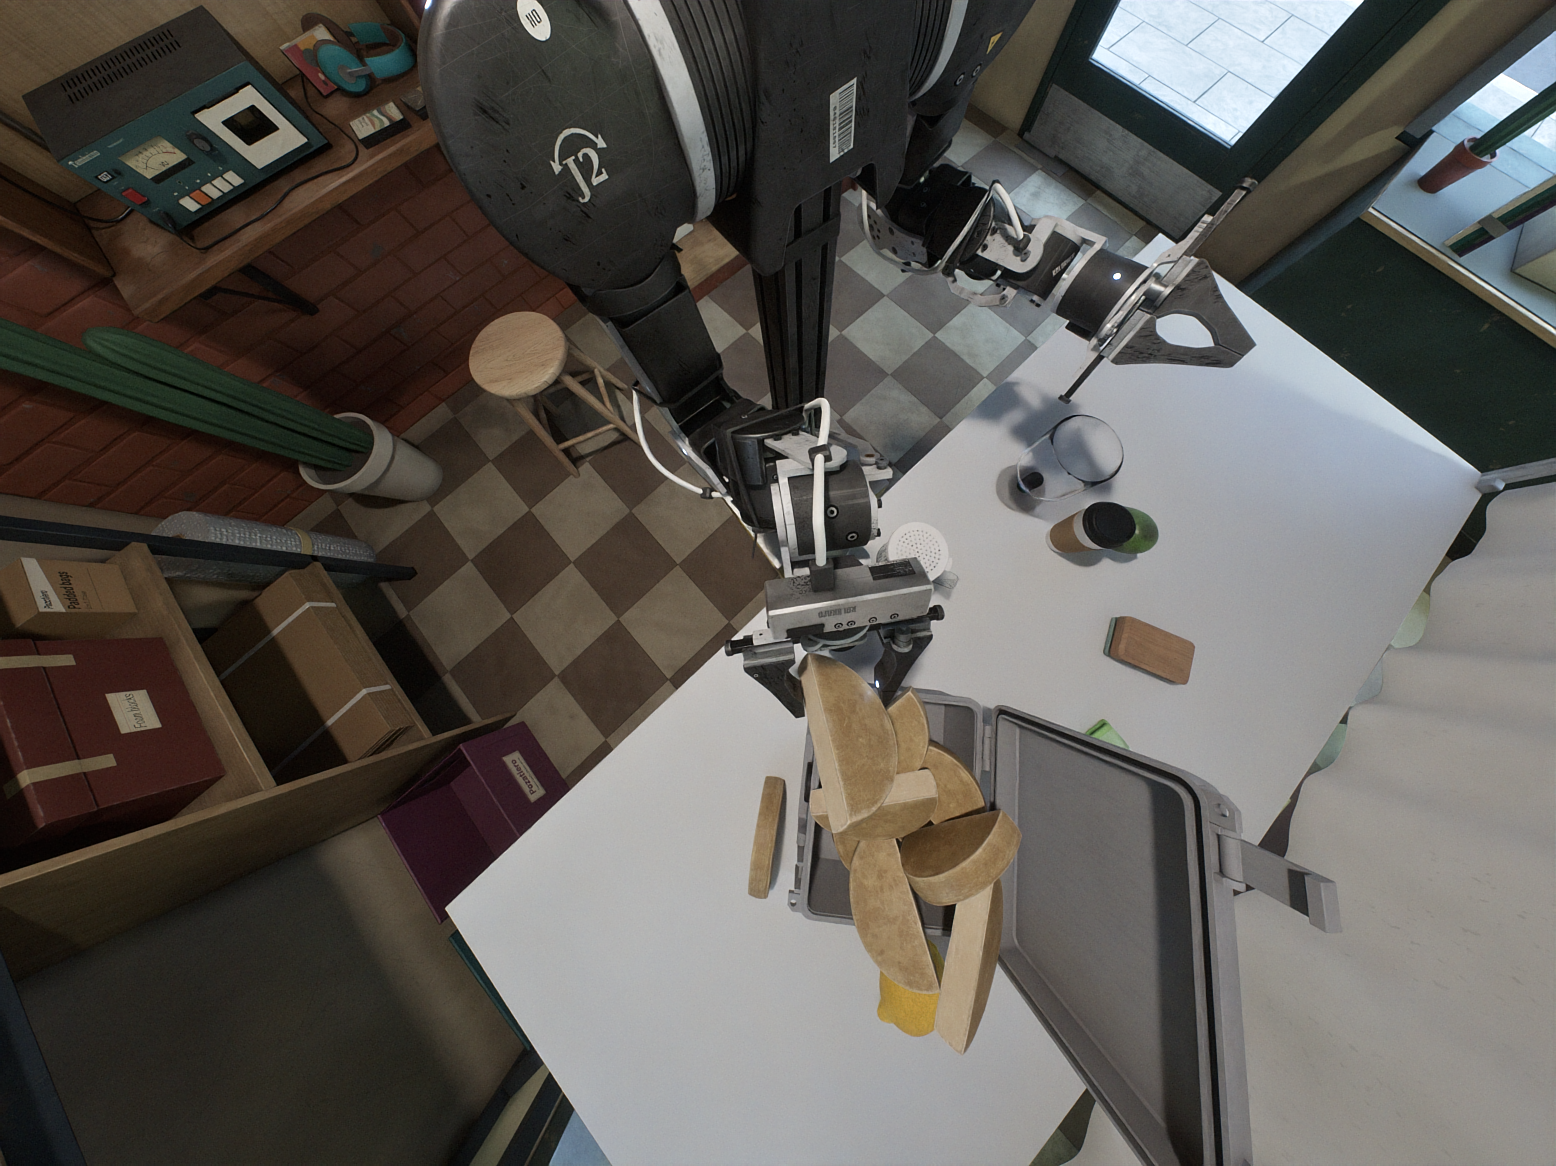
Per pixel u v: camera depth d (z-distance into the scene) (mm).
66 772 505
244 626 923
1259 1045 366
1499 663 417
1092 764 306
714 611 1282
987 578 534
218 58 585
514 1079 787
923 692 460
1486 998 297
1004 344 1503
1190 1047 214
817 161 211
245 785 629
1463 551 1272
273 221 668
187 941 646
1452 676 445
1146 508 556
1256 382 602
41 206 615
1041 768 356
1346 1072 312
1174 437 581
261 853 727
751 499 267
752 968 436
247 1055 612
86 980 554
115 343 696
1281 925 403
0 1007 361
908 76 203
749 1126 403
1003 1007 426
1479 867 334
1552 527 489
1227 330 268
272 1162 563
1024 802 370
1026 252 316
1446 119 1041
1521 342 930
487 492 1375
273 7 687
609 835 467
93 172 562
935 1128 402
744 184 207
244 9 669
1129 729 491
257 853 717
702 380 292
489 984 868
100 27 597
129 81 576
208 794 626
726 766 484
